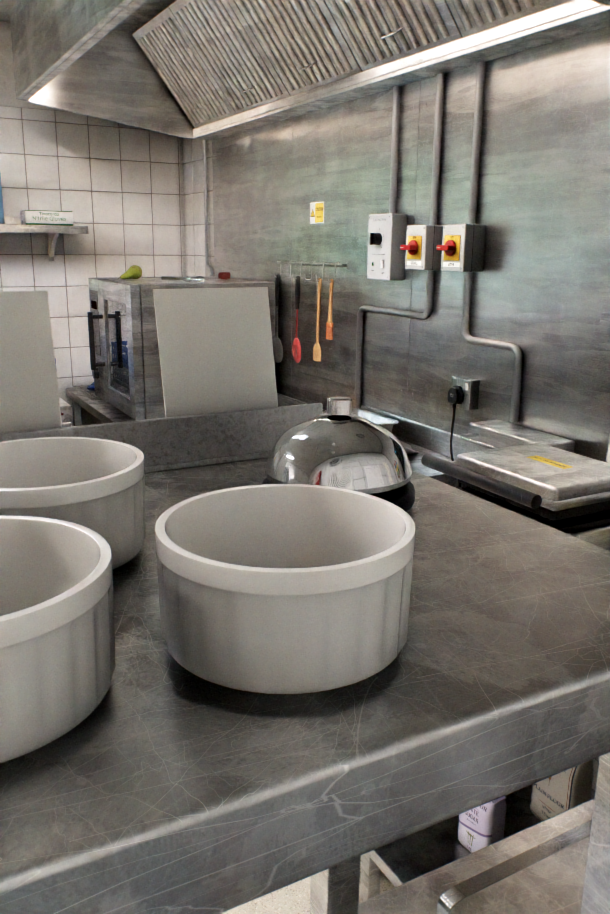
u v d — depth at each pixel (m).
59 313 3.886
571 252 1.879
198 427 0.505
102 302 3.274
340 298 2.818
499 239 2.085
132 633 0.291
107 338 3.294
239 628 0.239
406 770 0.231
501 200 2.062
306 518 0.316
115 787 0.208
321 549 0.316
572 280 1.886
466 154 2.159
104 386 3.402
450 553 0.370
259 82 2.841
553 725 0.260
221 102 3.171
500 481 1.423
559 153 1.877
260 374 0.534
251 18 2.598
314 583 0.233
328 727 0.235
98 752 0.223
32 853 0.185
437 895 0.754
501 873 0.716
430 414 2.433
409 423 2.493
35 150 3.667
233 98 3.068
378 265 2.483
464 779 0.245
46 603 0.209
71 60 2.531
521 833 0.835
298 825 0.216
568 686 0.260
